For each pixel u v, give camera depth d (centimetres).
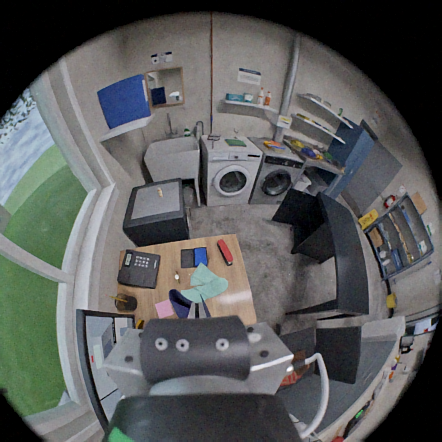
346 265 66.8
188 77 57.3
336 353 47.2
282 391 78.2
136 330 9.8
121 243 78.7
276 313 126.0
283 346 7.0
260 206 185.7
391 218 83.1
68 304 34.8
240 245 159.3
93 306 42.9
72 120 20.7
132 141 89.0
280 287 137.4
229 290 66.0
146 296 65.0
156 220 79.3
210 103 91.3
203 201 189.2
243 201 179.9
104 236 58.7
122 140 70.6
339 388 37.1
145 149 128.7
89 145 37.7
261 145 118.2
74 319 34.7
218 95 81.3
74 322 34.2
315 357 7.0
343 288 60.2
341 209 91.7
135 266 66.1
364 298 54.4
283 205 132.4
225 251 68.2
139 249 76.0
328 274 140.1
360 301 54.2
